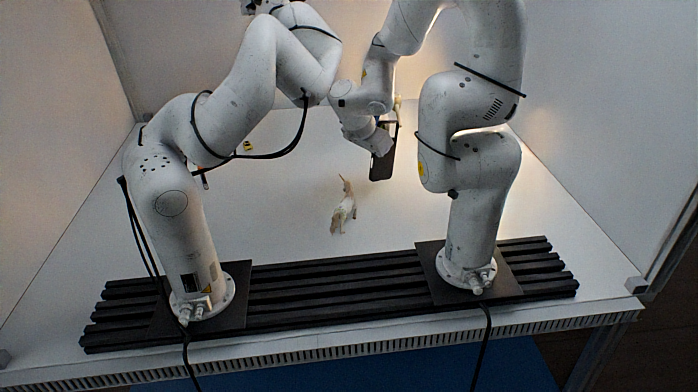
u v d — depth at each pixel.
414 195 1.167
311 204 1.146
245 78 0.644
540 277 0.863
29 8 1.025
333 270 0.895
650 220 0.878
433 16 0.733
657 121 0.836
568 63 1.107
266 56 0.647
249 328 0.810
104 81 1.363
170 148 0.720
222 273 0.822
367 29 1.502
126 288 0.868
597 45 0.989
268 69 0.650
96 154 1.272
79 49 1.232
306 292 0.847
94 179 1.248
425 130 0.659
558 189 1.172
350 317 0.824
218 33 1.449
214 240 1.039
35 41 1.036
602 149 1.006
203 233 0.727
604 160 1.002
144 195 0.626
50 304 0.891
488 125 0.662
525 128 1.365
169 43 1.449
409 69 1.609
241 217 1.109
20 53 0.978
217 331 0.774
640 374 1.558
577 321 0.849
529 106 1.327
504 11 0.572
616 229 0.983
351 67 1.577
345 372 1.347
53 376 0.761
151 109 1.580
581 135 1.080
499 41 0.594
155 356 0.788
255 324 0.797
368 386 1.308
